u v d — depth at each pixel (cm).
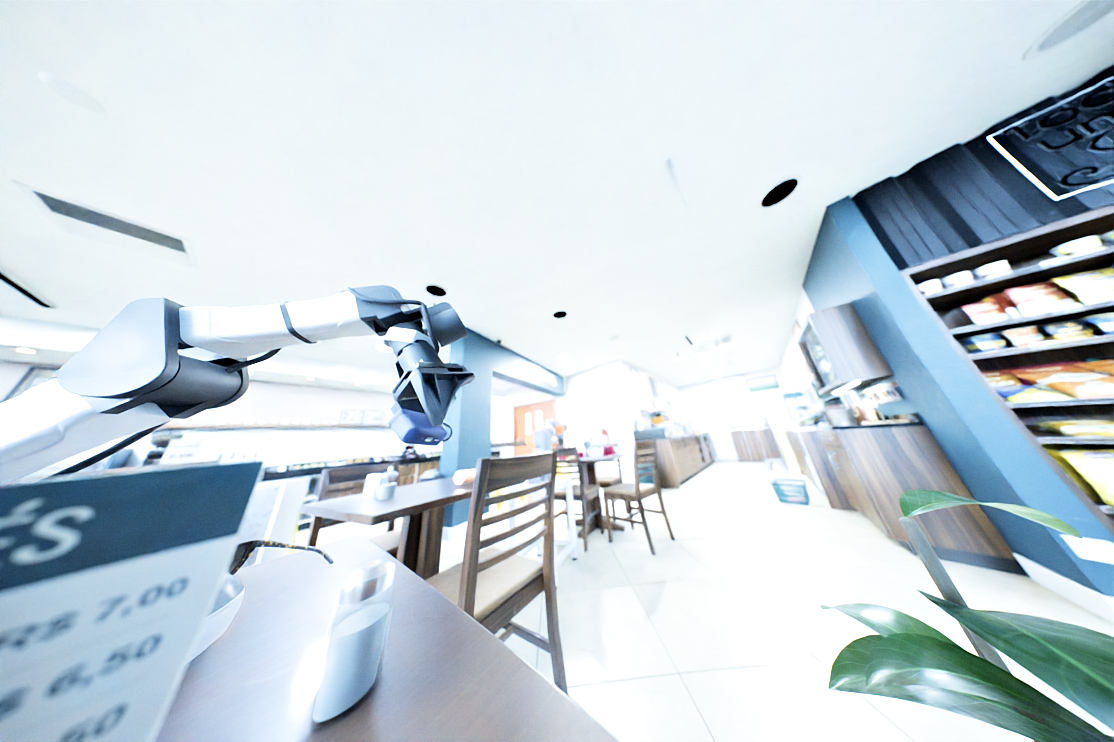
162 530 10.4
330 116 131.3
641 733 80.9
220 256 210.1
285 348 371.4
